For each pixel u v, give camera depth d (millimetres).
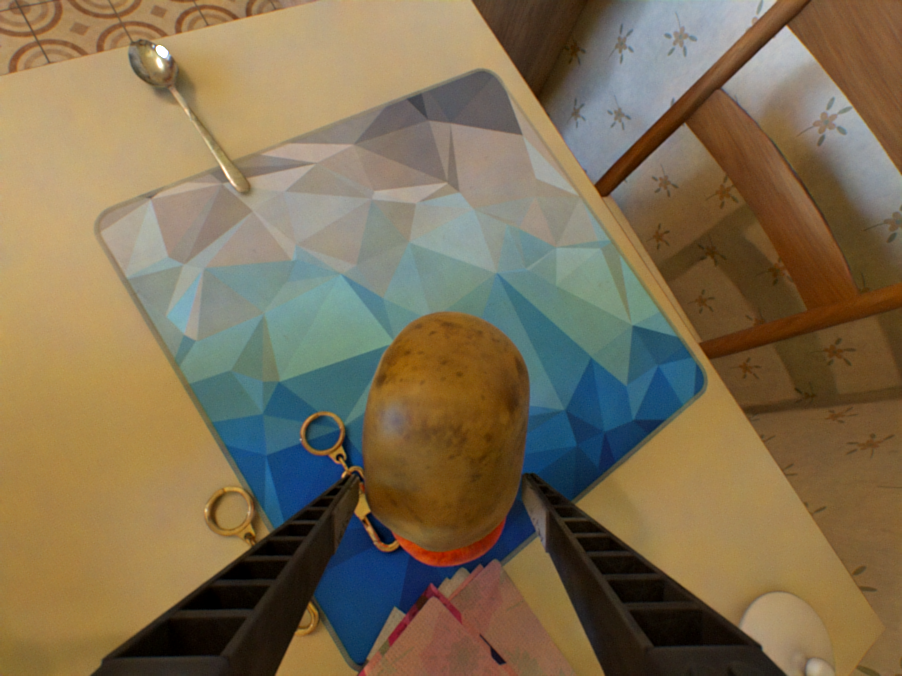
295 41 331
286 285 283
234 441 255
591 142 961
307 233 295
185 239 275
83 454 239
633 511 304
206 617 71
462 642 250
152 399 253
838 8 411
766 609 297
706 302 905
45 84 281
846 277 494
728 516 320
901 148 423
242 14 1175
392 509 138
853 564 436
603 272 343
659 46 733
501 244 327
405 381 122
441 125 340
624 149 895
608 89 859
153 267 267
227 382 261
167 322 262
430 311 302
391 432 121
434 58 358
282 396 267
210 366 261
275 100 316
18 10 1039
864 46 411
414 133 333
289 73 324
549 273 331
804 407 783
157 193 278
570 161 365
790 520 332
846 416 683
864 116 436
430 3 371
